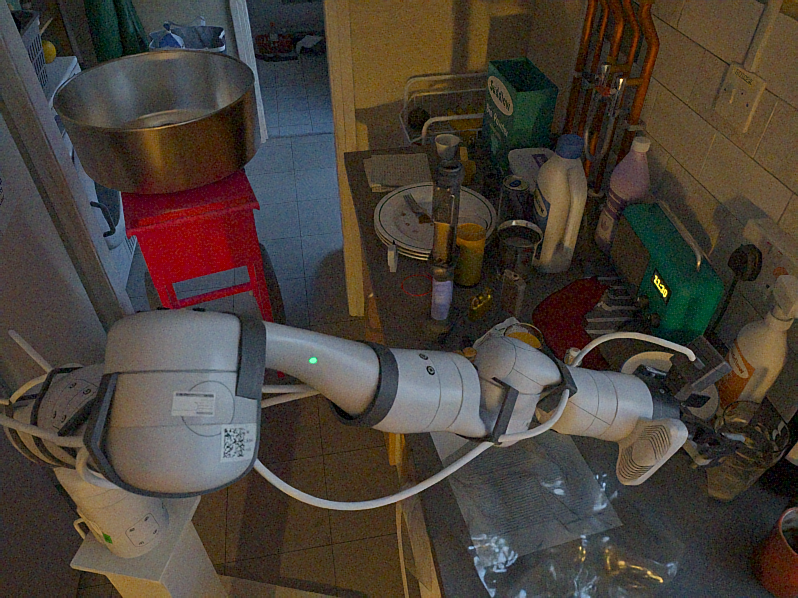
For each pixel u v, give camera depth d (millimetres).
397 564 1708
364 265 1781
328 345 422
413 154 1577
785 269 849
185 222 1460
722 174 1044
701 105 1075
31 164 1809
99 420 336
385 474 1919
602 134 1439
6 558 1288
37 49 1937
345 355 431
